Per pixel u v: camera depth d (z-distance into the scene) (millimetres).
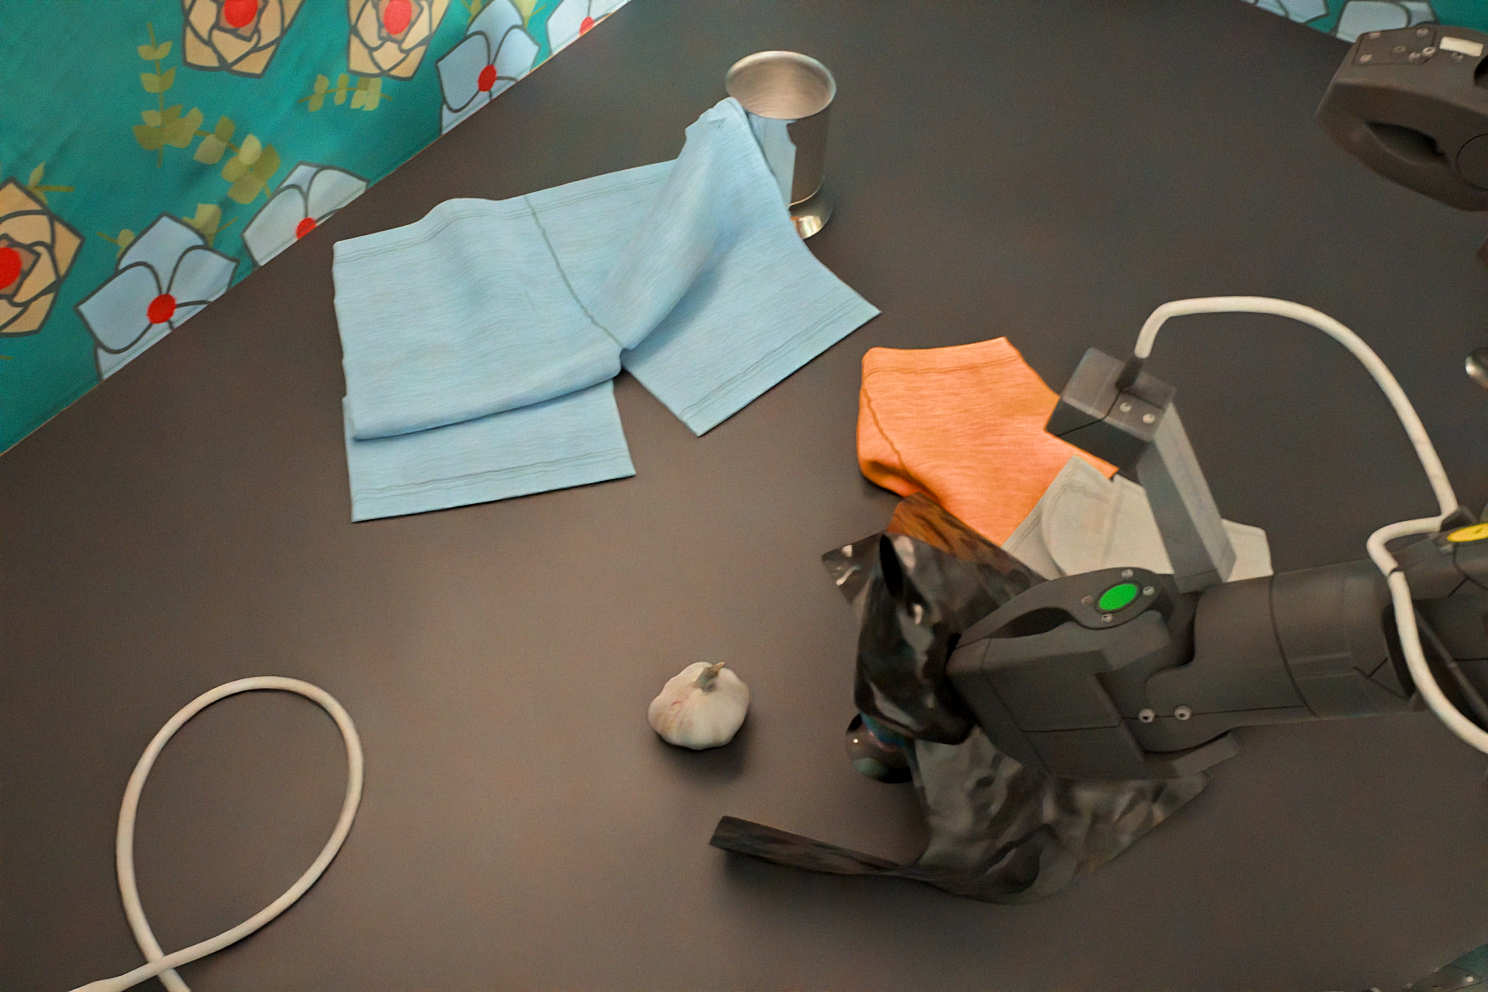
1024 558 867
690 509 903
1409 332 1049
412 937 717
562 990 704
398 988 700
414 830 754
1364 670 503
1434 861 777
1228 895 757
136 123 855
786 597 864
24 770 762
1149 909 750
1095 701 582
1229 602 550
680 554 880
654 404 958
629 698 812
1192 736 573
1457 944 747
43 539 859
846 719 812
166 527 870
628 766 785
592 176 1108
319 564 859
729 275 1034
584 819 763
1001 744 648
